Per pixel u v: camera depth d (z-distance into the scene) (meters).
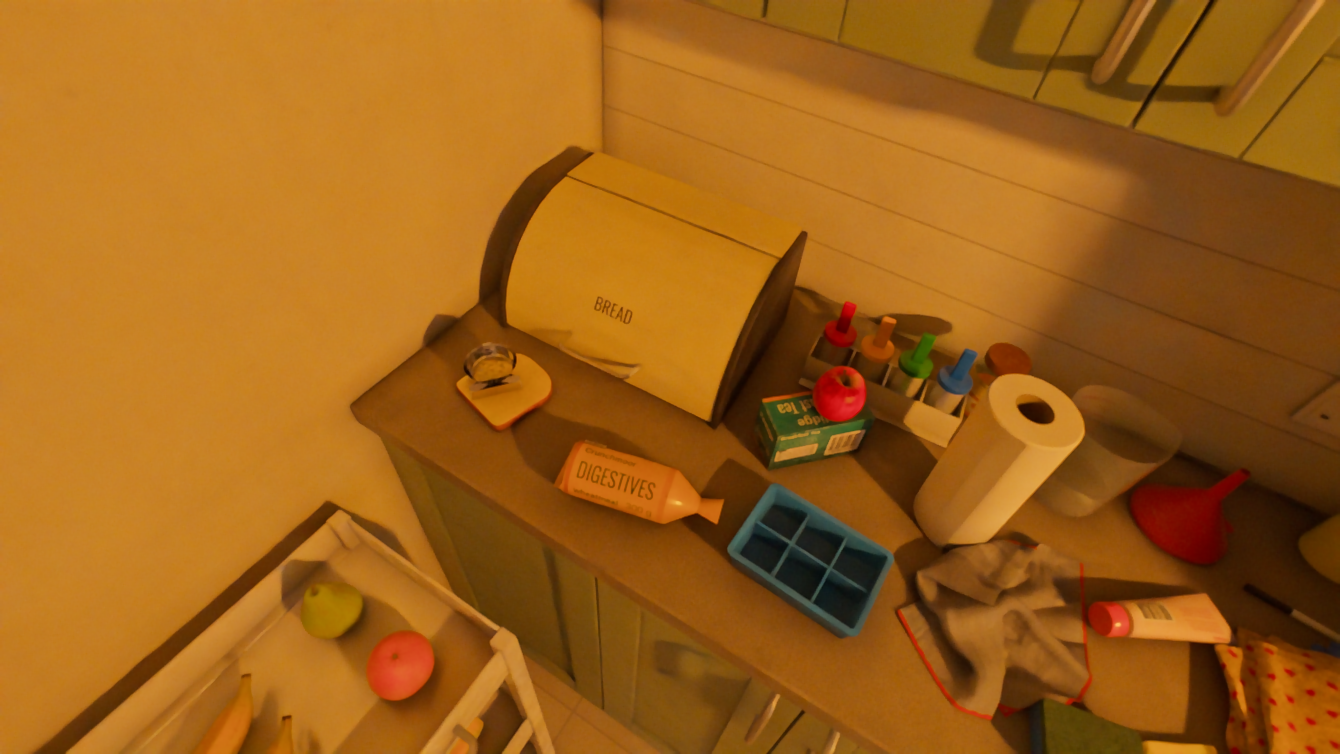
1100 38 0.423
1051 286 0.860
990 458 0.648
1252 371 0.792
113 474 0.613
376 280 0.798
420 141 0.766
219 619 0.749
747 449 0.850
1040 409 0.657
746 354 0.842
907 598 0.723
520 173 0.959
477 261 0.958
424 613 0.830
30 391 0.526
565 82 0.960
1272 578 0.781
